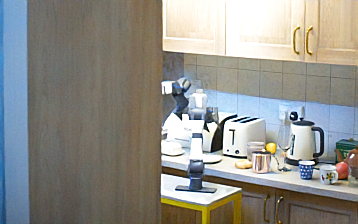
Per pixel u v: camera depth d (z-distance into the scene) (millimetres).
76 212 1876
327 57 3738
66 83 1842
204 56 4614
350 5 3653
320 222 3490
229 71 4499
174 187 3750
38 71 1770
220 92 4543
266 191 3682
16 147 1614
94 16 1912
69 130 1852
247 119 4190
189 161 4011
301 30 3830
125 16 2003
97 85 1926
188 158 4013
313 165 3604
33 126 1761
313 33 3786
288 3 3882
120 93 1995
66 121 1844
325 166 3562
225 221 3843
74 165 1868
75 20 1861
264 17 3971
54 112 1812
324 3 3747
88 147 1906
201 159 3692
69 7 1844
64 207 1843
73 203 1867
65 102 1840
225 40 4134
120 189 2004
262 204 3699
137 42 2043
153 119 2104
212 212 3899
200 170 3682
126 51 2009
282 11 3901
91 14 1904
